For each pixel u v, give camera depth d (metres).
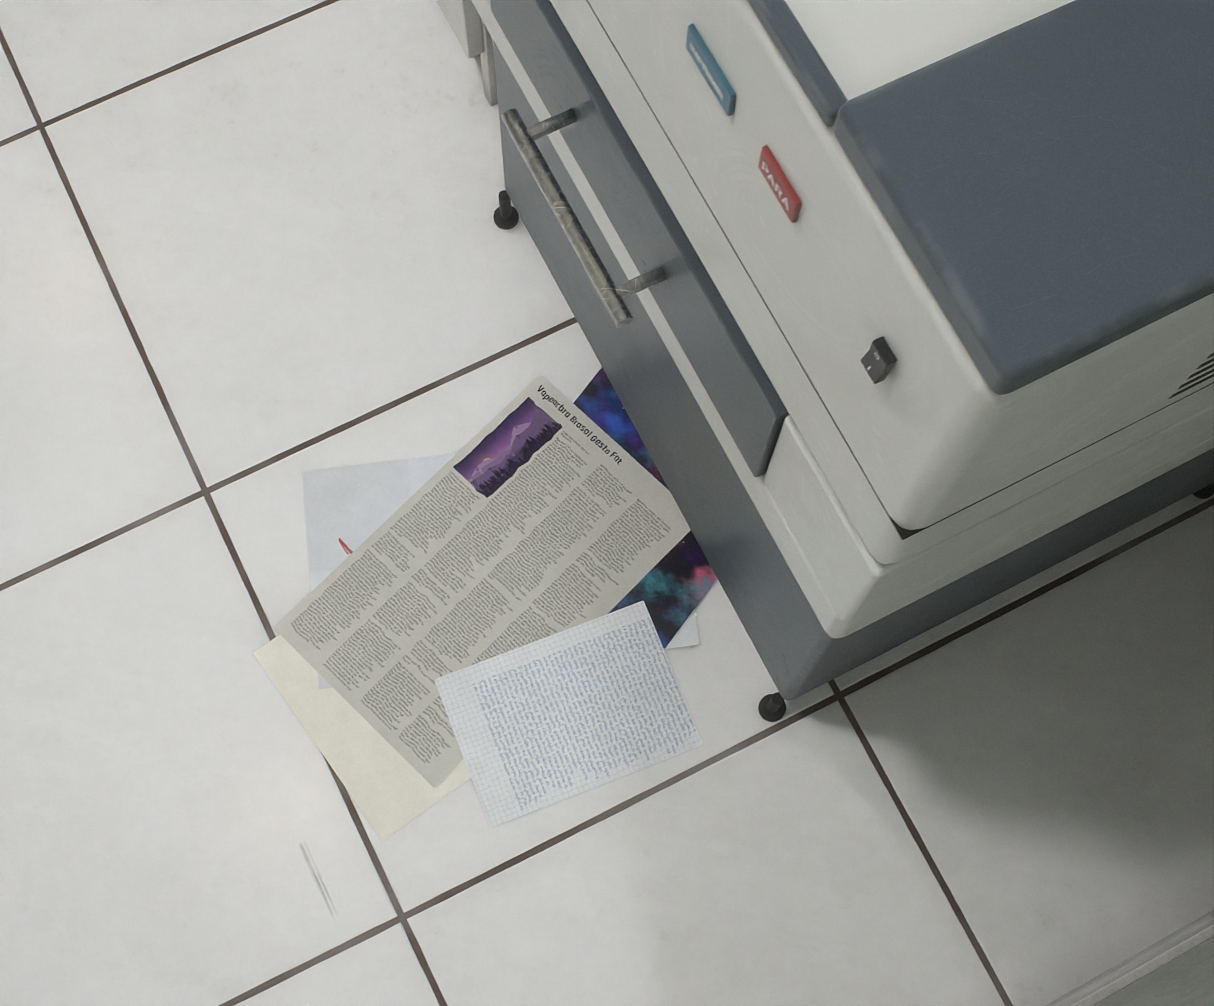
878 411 0.811
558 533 1.591
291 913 1.488
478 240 1.684
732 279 0.941
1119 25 0.699
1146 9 0.701
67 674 1.550
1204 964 1.287
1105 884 1.500
